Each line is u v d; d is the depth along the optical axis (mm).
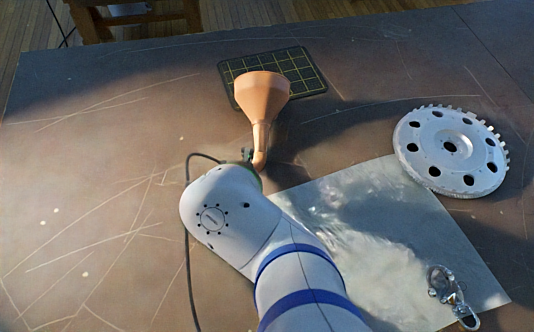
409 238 735
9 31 2412
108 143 853
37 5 2589
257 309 367
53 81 966
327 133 888
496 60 1064
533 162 854
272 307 269
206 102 937
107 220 740
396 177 818
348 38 1106
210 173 441
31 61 1008
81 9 1952
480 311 657
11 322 627
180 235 726
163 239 720
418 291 674
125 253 702
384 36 1116
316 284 293
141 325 629
